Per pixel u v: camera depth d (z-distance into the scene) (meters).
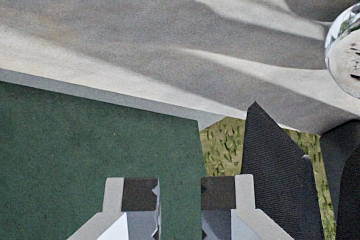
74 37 0.592
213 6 0.581
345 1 0.598
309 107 0.744
